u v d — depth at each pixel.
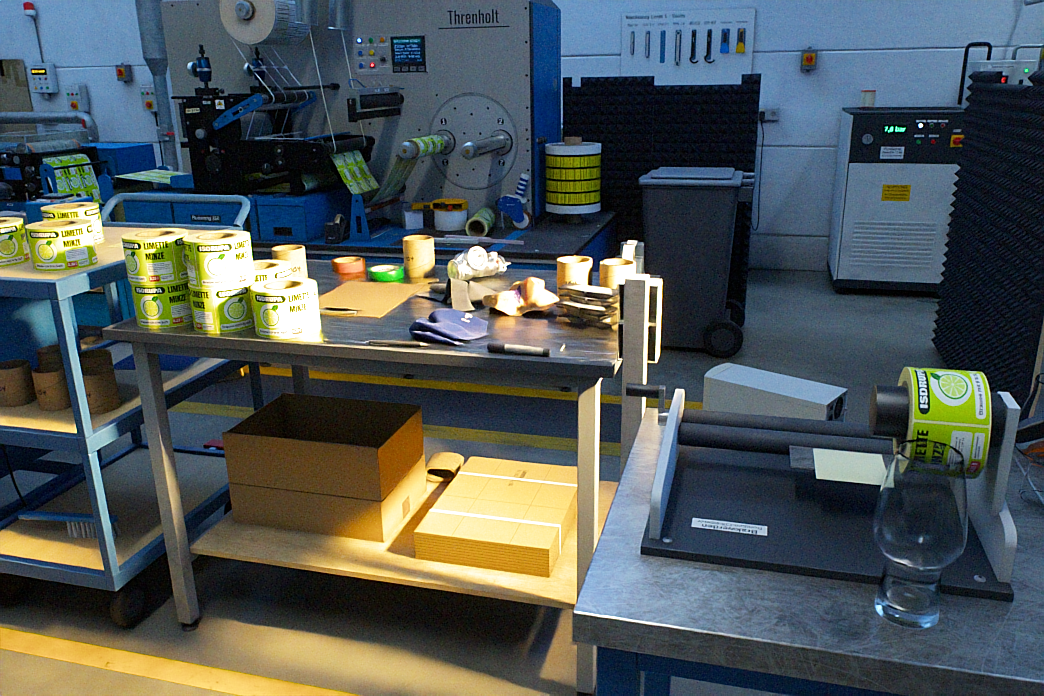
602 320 1.907
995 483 0.934
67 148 4.662
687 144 4.569
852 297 5.414
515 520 2.167
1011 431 0.913
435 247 3.863
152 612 2.341
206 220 4.134
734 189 4.057
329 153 3.967
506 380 1.778
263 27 3.895
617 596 0.932
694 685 2.028
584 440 1.772
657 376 4.077
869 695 0.874
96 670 2.115
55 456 3.322
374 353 1.796
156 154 7.275
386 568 2.112
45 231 2.018
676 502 1.107
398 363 1.834
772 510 1.083
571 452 3.280
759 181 5.954
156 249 1.911
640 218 4.764
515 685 2.038
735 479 1.166
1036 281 2.863
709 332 4.289
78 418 1.994
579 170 4.220
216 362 2.567
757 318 4.995
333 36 4.284
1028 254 2.978
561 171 4.235
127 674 2.099
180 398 2.333
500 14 4.033
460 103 4.217
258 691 2.032
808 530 1.035
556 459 3.223
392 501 2.263
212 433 3.512
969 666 0.814
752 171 4.528
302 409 2.530
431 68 4.201
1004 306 3.243
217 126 4.010
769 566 0.972
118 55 7.081
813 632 0.867
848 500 1.105
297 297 1.858
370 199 4.037
